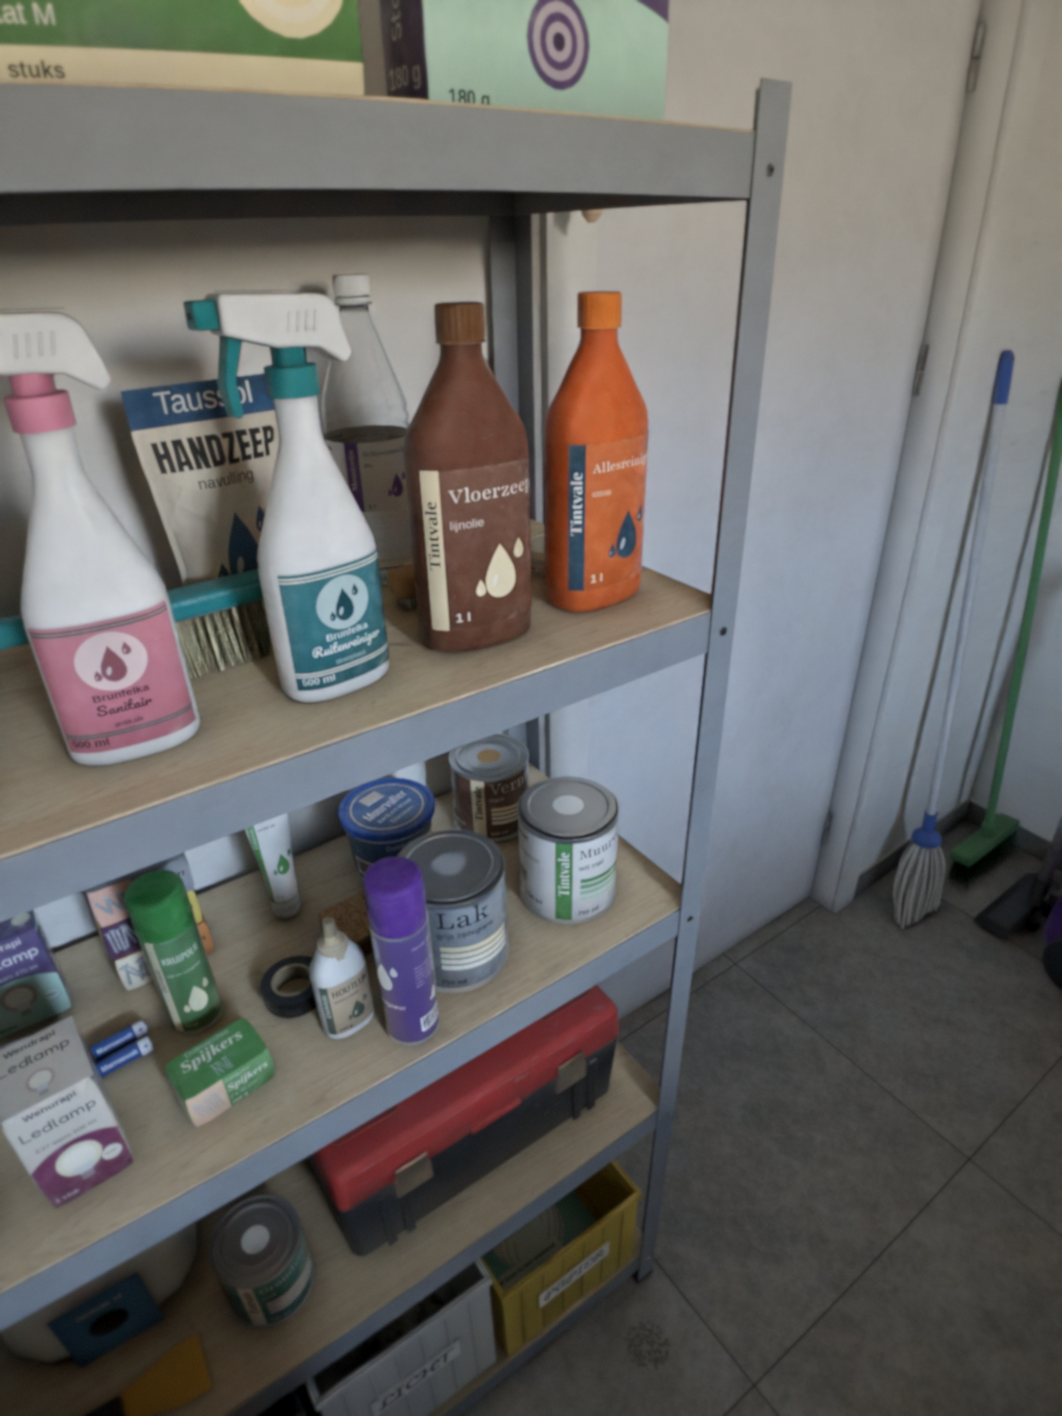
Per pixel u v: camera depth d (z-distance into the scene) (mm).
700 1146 1520
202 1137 657
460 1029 749
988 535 1743
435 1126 879
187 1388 791
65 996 763
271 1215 864
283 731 542
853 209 1195
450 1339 1018
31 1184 620
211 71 387
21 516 679
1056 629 1990
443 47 450
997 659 2048
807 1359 1206
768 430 1282
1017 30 1157
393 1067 715
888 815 2030
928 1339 1221
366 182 403
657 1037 1738
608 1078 1072
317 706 571
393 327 803
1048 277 1477
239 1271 814
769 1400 1161
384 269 774
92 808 470
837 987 1842
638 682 1343
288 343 476
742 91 998
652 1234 1252
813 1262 1331
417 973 693
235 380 467
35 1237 585
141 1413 771
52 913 839
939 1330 1231
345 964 707
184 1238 864
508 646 649
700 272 1076
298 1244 837
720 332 1140
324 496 521
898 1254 1335
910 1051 1687
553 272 864
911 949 1934
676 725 1453
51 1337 776
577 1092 1024
